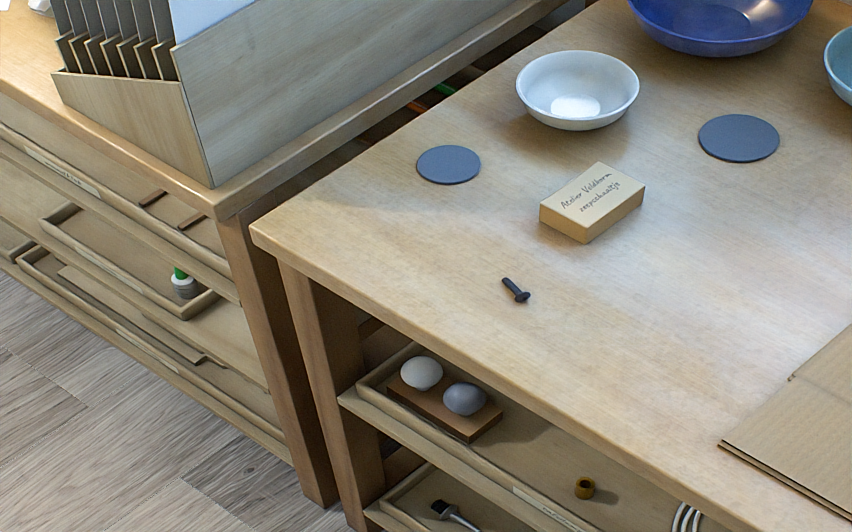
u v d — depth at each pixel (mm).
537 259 1271
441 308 1240
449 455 1552
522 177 1332
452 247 1283
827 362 1184
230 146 1306
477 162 1341
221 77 1227
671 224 1291
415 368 1527
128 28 1219
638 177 1328
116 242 1909
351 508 1950
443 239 1289
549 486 1518
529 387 1186
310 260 1279
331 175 1342
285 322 1580
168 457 2123
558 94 1387
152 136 1325
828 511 1106
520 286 1253
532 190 1322
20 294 2324
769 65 1414
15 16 1496
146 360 2083
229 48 1208
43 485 2100
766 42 1369
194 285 1826
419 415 1579
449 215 1306
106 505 2076
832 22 1450
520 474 1528
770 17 1435
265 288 1496
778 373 1187
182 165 1333
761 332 1214
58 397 2196
